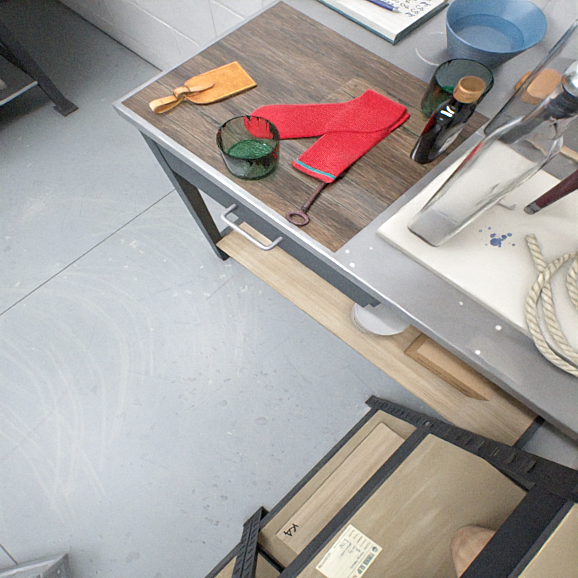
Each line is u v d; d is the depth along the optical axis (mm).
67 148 1590
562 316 466
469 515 688
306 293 1181
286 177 545
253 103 586
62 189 1528
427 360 1018
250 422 1252
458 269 485
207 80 594
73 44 1774
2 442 1230
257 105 585
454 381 1025
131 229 1473
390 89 596
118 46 1771
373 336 1139
